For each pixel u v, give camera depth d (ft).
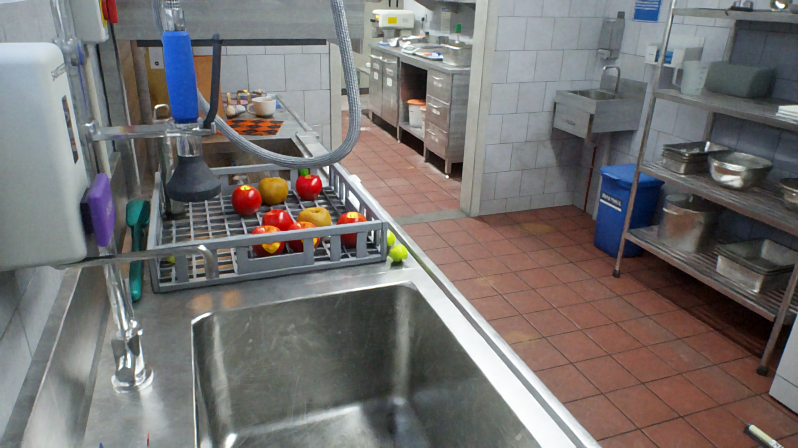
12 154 1.726
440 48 16.959
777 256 8.468
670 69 10.382
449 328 3.340
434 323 3.513
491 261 10.633
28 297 2.259
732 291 7.921
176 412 2.639
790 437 6.564
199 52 9.494
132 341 2.704
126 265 3.988
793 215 7.346
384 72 18.798
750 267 7.881
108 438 2.479
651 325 8.710
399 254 4.039
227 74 9.778
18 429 1.868
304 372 3.833
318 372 3.873
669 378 7.520
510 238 11.635
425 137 16.068
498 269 10.335
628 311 9.077
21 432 1.856
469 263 10.535
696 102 8.115
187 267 3.649
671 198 9.326
